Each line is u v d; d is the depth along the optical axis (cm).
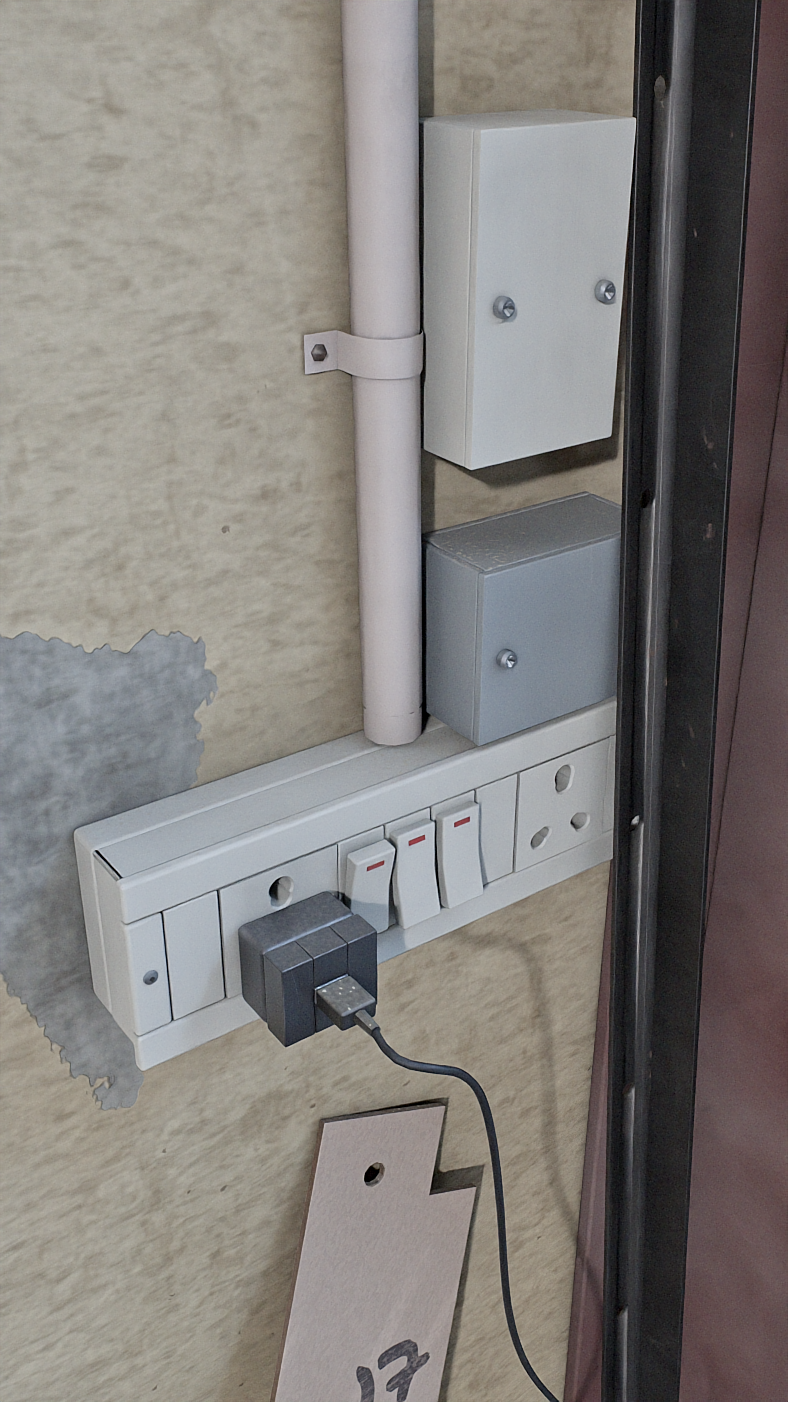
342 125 46.9
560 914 71.9
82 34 40.8
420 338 49.2
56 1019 54.8
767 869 73.0
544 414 51.3
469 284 47.5
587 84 52.2
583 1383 91.7
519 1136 77.8
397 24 43.9
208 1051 60.5
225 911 51.0
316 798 53.3
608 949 74.6
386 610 53.6
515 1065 74.9
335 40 45.5
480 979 70.0
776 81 56.2
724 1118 81.8
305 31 44.8
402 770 55.2
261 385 48.9
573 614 55.8
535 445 51.6
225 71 43.7
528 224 47.4
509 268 47.7
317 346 49.3
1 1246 57.8
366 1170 70.7
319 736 57.1
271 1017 51.0
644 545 55.9
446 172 46.8
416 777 54.2
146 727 51.8
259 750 55.5
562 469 59.3
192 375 47.2
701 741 58.8
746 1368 87.0
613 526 56.7
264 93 44.8
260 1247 68.0
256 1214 66.8
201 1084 61.1
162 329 45.9
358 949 51.0
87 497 46.7
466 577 53.1
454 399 49.9
